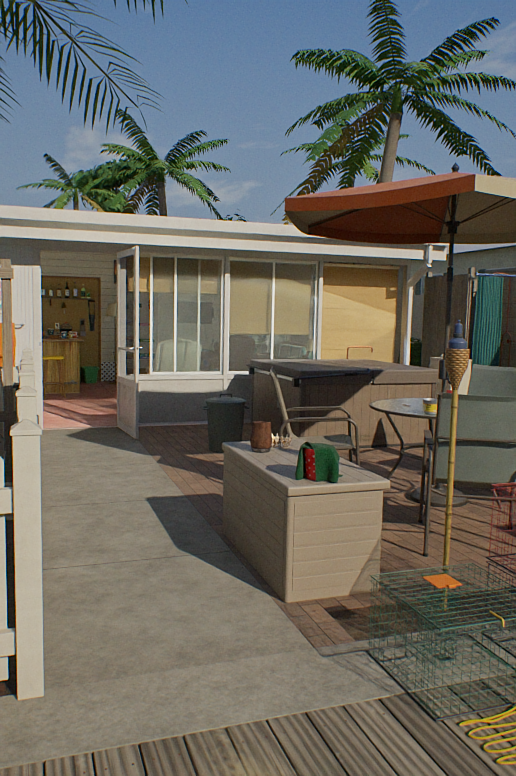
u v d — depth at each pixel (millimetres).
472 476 3951
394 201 3943
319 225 5784
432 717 2327
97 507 4753
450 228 4892
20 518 2317
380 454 6795
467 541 4192
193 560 3773
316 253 8237
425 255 8720
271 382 7647
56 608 3129
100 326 13248
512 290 9638
